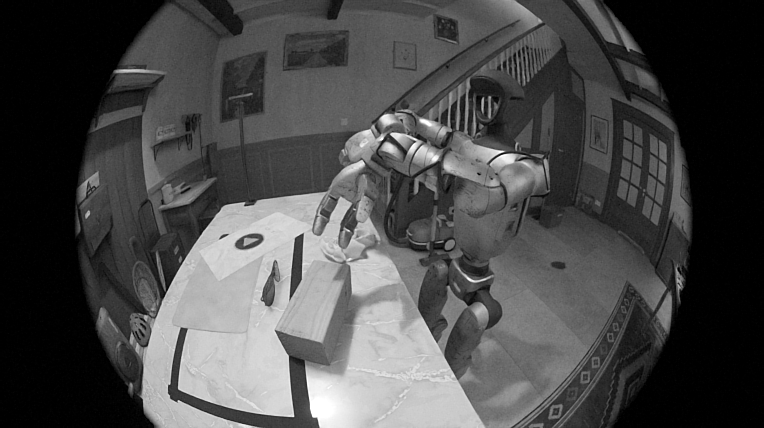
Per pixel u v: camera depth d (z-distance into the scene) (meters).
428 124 0.619
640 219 1.656
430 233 1.973
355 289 0.535
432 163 0.300
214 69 1.696
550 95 2.132
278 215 0.900
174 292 0.411
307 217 0.889
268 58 1.950
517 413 0.626
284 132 2.475
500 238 0.489
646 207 1.463
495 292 1.548
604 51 0.639
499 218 0.464
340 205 1.003
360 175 0.405
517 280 1.647
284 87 2.217
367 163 0.390
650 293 0.773
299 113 2.433
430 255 1.937
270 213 0.921
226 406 0.194
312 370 0.325
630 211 1.941
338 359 0.354
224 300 0.442
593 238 2.189
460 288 0.625
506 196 0.287
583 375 0.628
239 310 0.425
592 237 2.217
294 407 0.245
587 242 2.107
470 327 0.555
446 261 0.759
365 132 0.530
